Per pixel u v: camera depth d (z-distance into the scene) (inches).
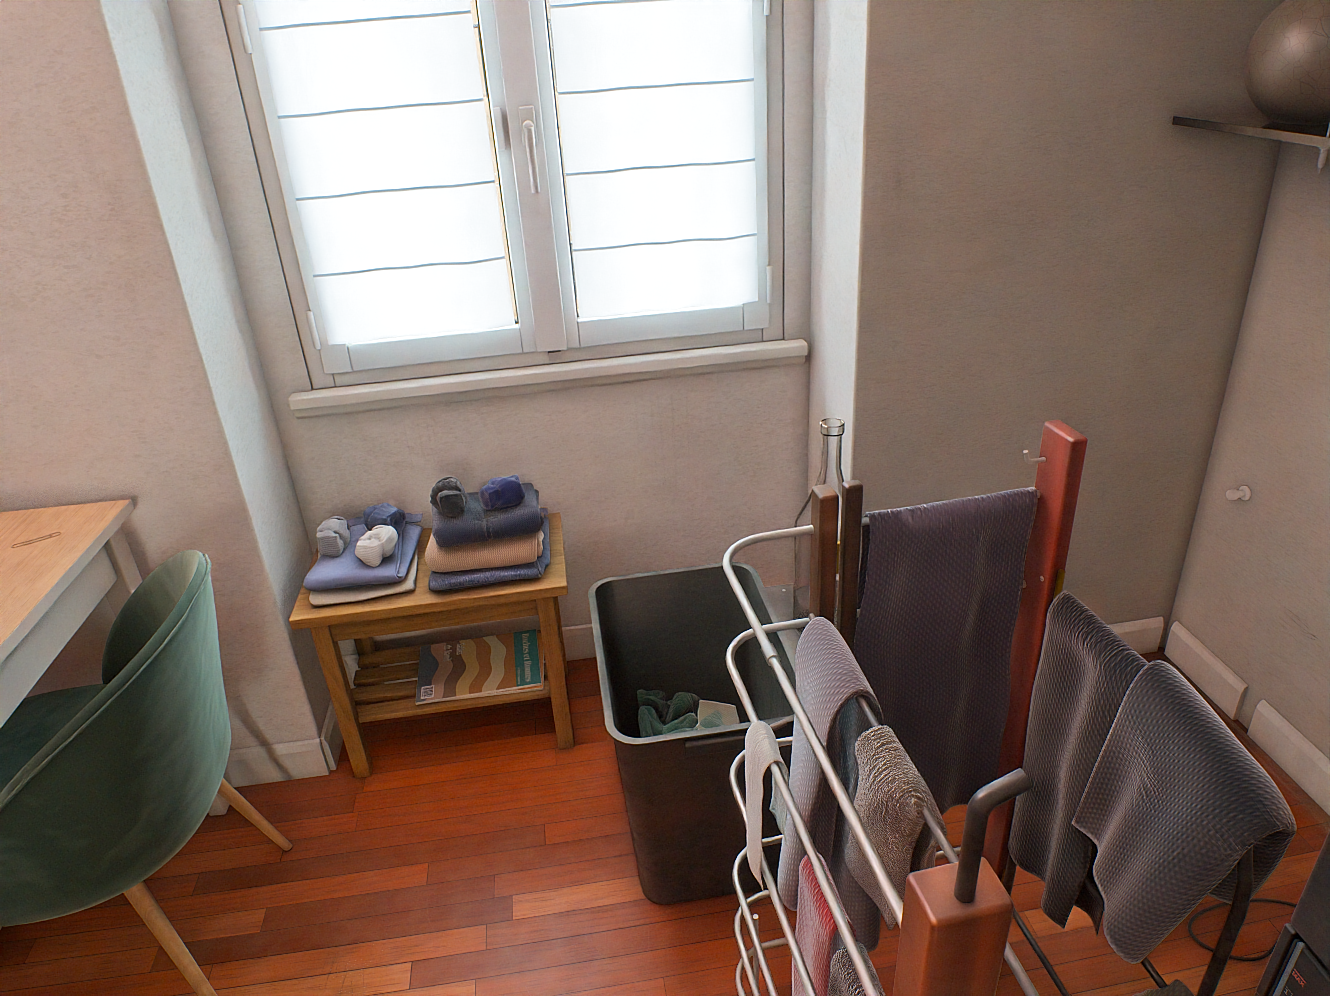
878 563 42.84
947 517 42.71
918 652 46.19
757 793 37.69
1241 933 59.80
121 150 54.98
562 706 78.03
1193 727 34.92
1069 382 72.47
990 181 64.00
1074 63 61.03
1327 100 54.08
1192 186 66.33
